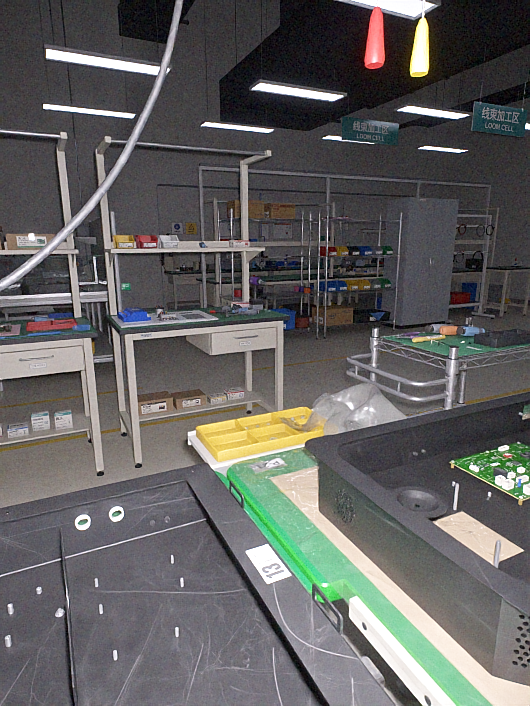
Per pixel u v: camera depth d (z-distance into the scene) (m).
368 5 3.799
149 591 0.573
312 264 9.065
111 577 0.597
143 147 7.580
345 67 5.595
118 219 7.648
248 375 3.288
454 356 1.292
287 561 0.632
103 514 0.645
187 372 4.447
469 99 9.525
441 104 10.007
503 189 9.057
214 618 0.531
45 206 7.149
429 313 6.668
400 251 6.340
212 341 2.599
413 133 9.851
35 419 2.590
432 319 6.719
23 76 6.682
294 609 0.418
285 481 0.837
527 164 8.572
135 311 2.509
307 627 0.398
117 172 0.316
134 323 2.455
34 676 0.463
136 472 2.515
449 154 10.117
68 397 3.748
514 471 0.839
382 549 0.597
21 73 6.664
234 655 0.484
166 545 0.659
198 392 3.030
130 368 2.423
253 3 7.855
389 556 0.586
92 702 0.436
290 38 5.719
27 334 2.227
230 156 8.239
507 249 9.117
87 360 2.319
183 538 0.674
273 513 0.744
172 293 8.311
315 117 7.787
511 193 8.916
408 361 4.796
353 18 4.635
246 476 0.862
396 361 4.800
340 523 0.683
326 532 0.689
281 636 0.506
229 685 0.451
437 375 4.290
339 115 7.710
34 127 6.869
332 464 0.688
